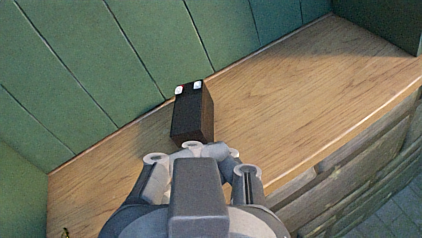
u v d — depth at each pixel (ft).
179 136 1.052
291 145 1.033
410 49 1.086
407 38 1.070
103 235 0.274
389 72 1.084
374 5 1.163
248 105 1.257
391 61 1.121
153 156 0.465
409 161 2.375
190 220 0.179
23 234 0.985
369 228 3.286
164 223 0.229
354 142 1.336
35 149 1.296
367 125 1.025
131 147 1.343
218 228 0.184
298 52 1.390
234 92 1.349
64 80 1.147
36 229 1.087
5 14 0.851
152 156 0.465
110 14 1.059
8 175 1.090
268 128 1.128
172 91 1.450
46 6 0.916
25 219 1.052
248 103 1.265
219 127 1.228
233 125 1.207
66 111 1.249
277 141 1.069
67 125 1.299
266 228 0.260
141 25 1.149
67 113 1.258
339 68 1.210
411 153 2.285
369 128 1.323
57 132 1.297
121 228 0.263
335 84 1.155
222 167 0.536
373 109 0.996
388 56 1.148
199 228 0.182
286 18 1.440
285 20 1.446
